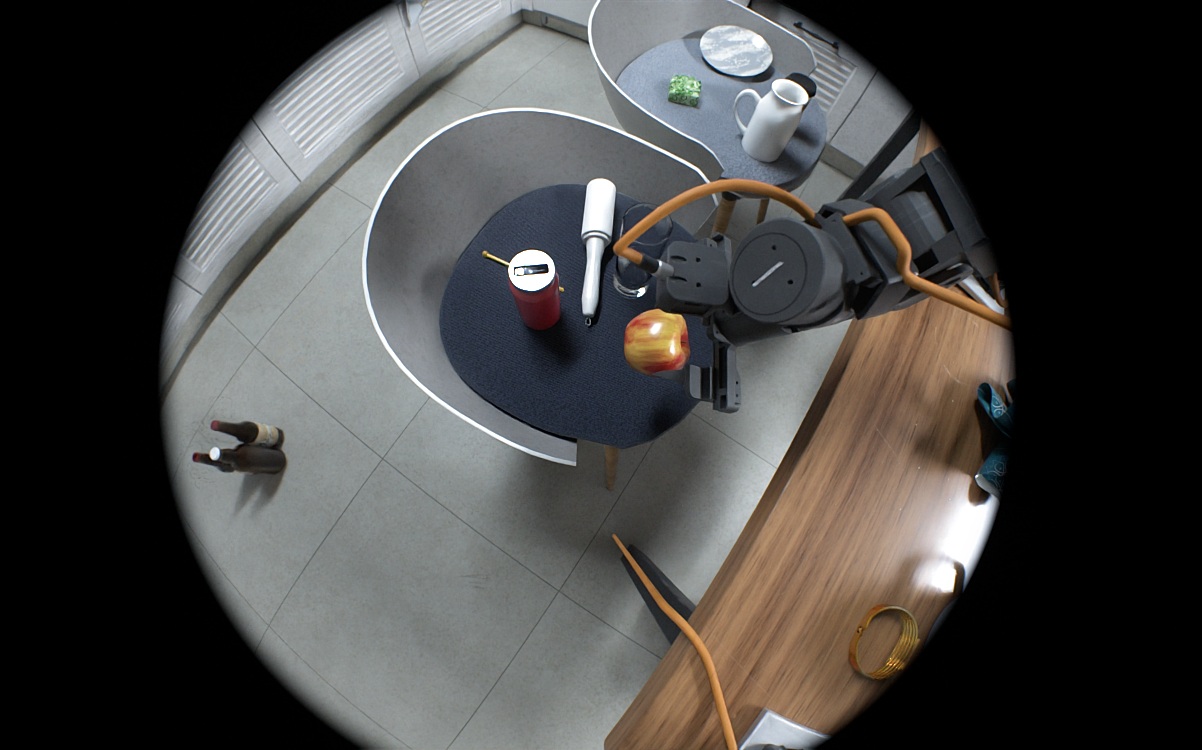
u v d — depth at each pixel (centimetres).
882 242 19.5
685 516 98.9
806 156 69.3
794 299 20.3
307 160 108.2
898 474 29.7
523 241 61.6
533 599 92.6
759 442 104.6
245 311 110.2
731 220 123.4
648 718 24.6
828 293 19.8
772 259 21.1
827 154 130.1
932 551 28.0
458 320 57.8
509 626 90.7
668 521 98.5
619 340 57.7
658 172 60.6
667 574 95.1
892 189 19.4
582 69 141.3
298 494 96.8
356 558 93.3
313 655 85.9
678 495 100.3
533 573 94.2
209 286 100.8
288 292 112.2
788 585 27.3
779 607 26.9
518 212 63.2
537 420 54.3
